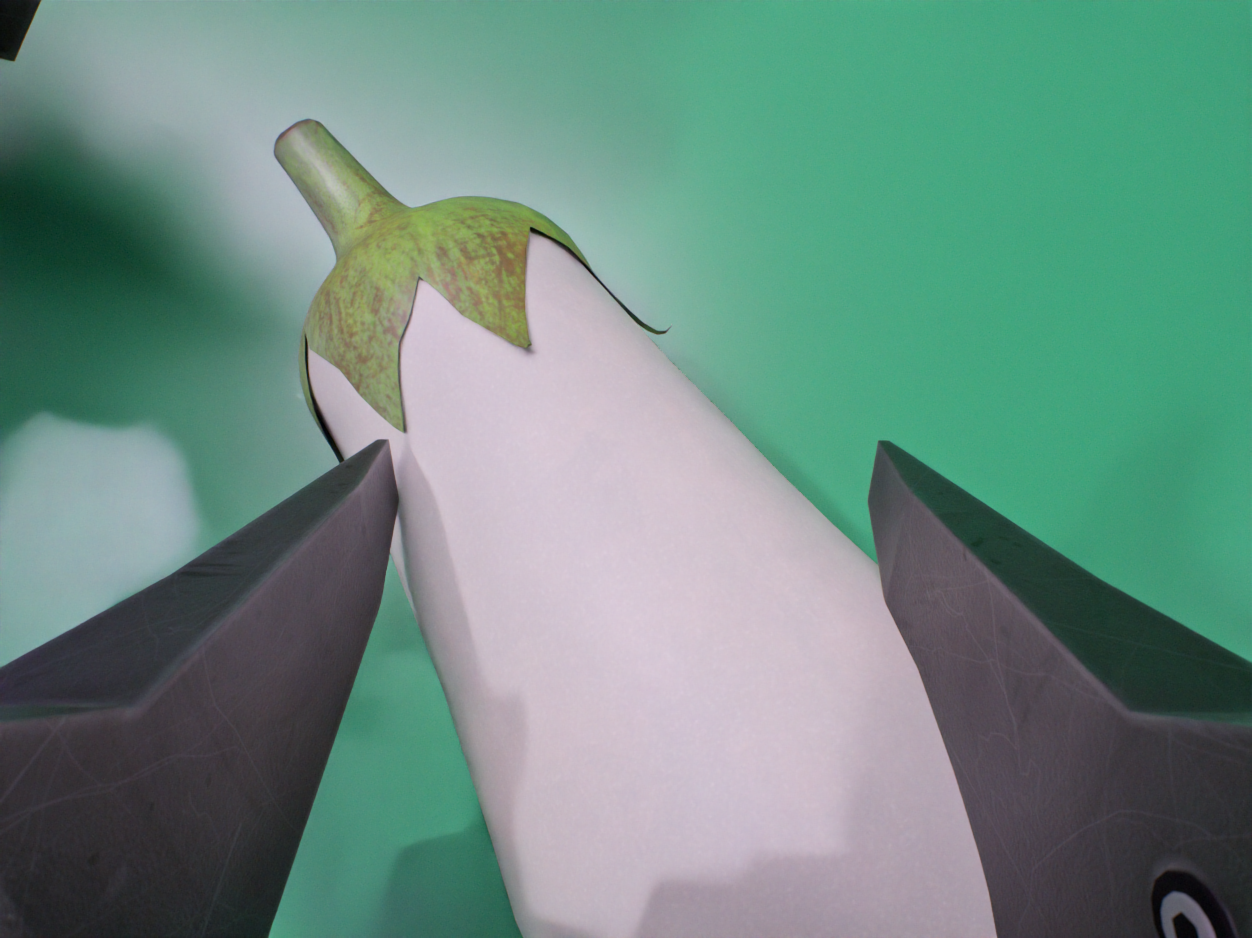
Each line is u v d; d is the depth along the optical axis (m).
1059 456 0.184
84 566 0.171
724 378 0.182
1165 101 0.194
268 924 0.098
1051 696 0.084
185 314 0.178
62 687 0.076
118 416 0.175
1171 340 0.188
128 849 0.074
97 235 0.178
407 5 0.187
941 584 0.104
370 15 0.187
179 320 0.177
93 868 0.070
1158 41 0.196
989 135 0.191
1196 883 0.066
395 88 0.185
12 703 0.074
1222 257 0.191
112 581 0.171
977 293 0.187
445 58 0.186
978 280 0.187
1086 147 0.192
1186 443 0.186
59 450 0.173
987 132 0.191
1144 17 0.196
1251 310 0.190
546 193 0.184
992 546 0.097
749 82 0.189
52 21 0.183
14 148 0.179
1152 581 0.182
